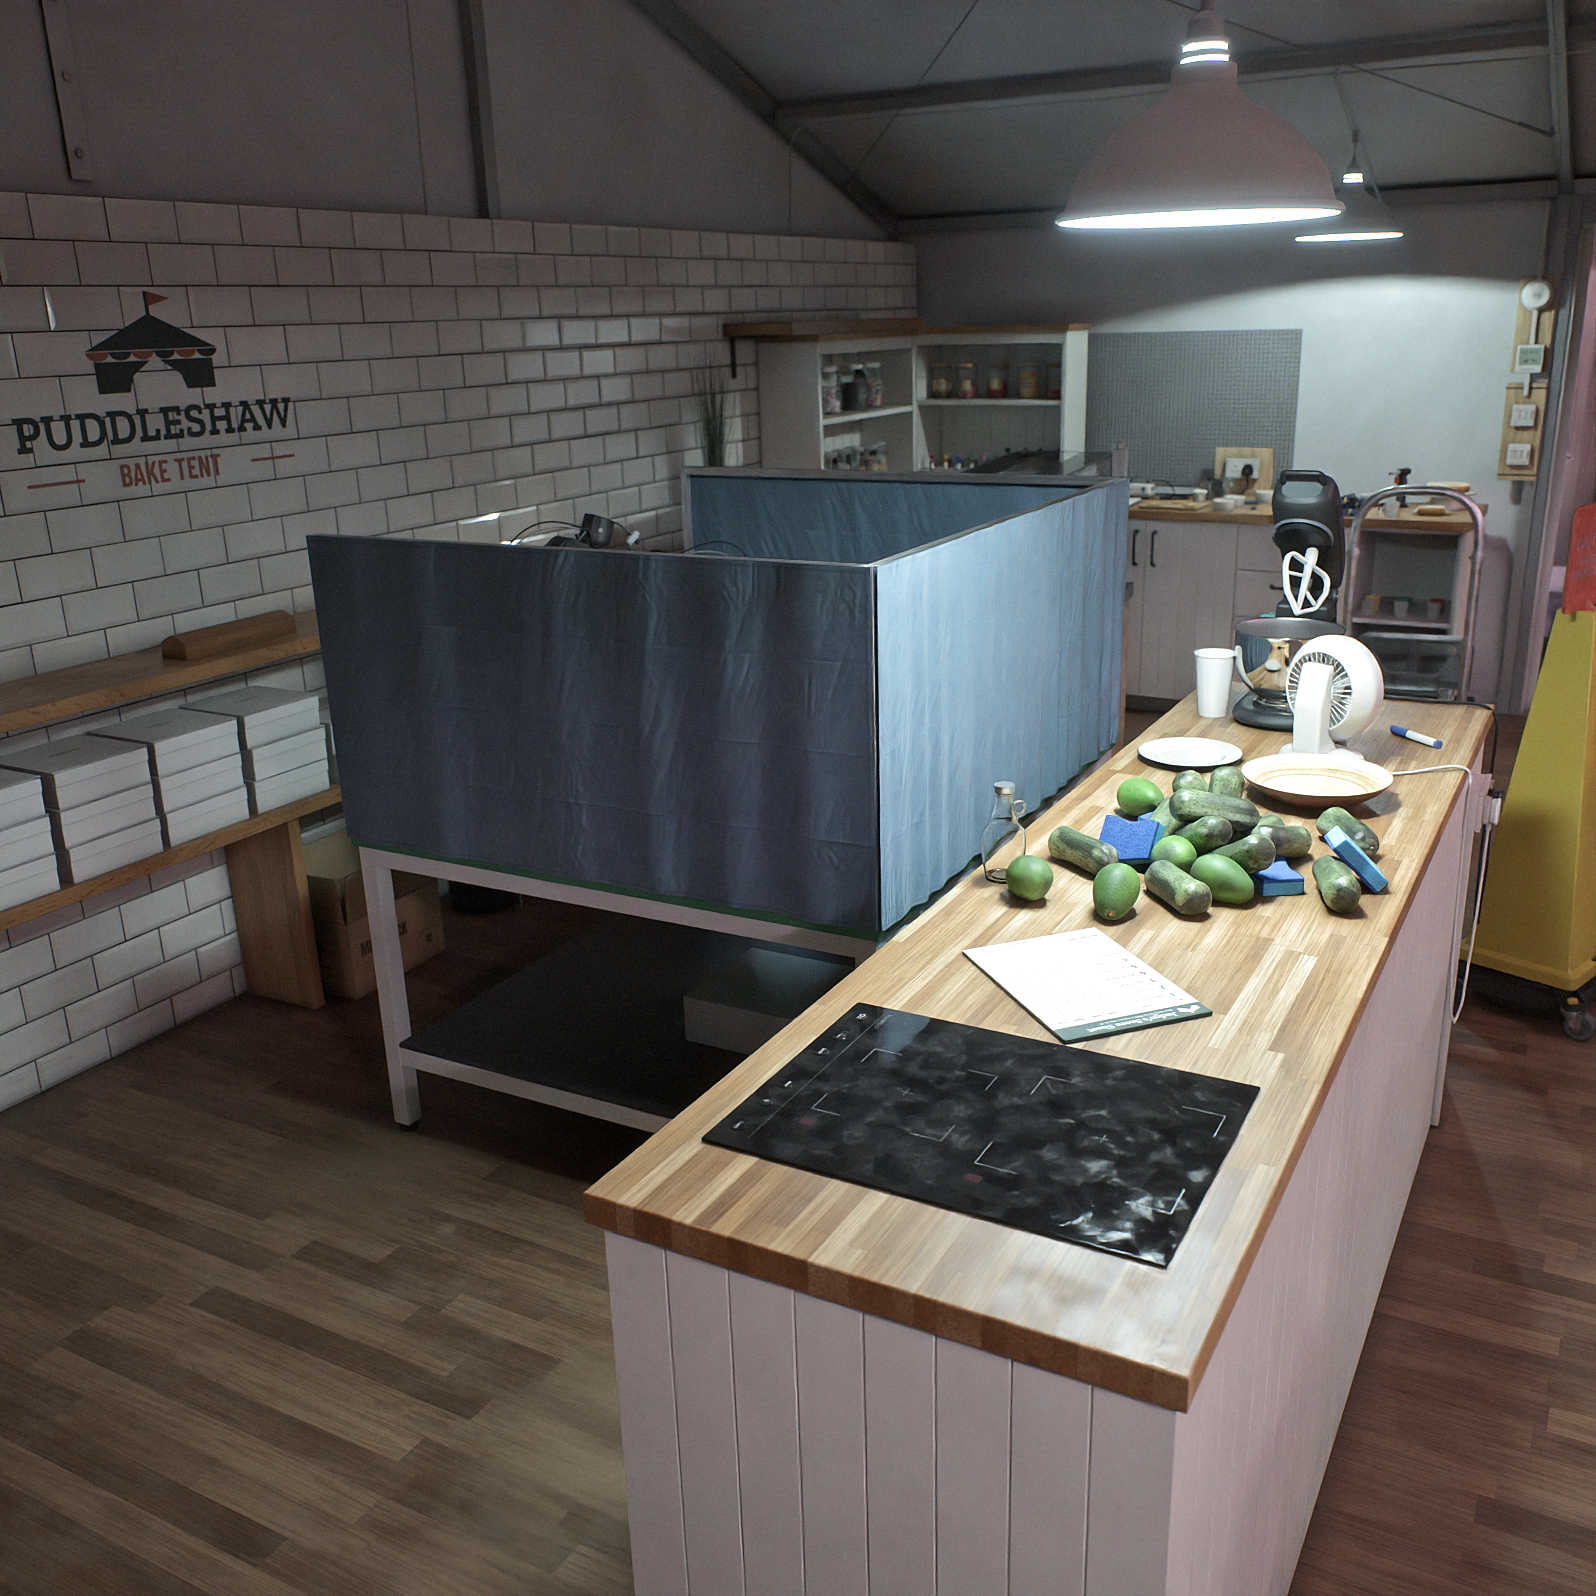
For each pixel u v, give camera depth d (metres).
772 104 6.274
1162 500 6.855
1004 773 3.128
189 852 3.644
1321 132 5.883
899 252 7.154
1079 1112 1.672
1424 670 6.740
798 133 6.483
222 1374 2.689
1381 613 6.374
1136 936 2.142
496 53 4.864
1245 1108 1.669
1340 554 3.219
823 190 6.795
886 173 6.862
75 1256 3.047
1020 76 5.773
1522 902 3.818
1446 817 2.634
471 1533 2.319
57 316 3.483
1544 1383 2.569
